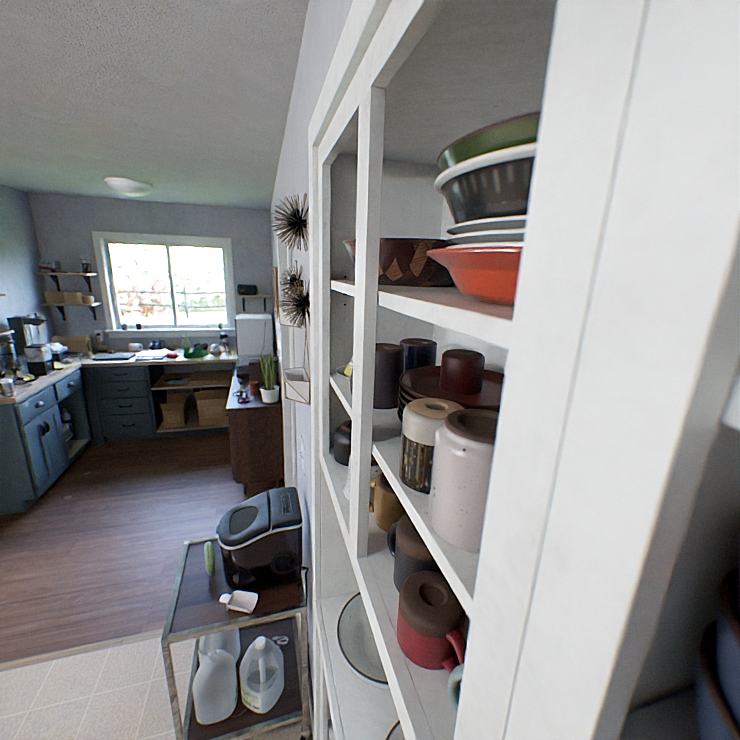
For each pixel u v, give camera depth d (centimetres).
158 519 270.3
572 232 15.9
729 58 10.4
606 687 15.4
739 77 10.3
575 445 16.3
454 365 56.1
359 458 55.3
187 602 128.2
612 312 14.3
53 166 247.0
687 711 22.4
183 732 134.8
